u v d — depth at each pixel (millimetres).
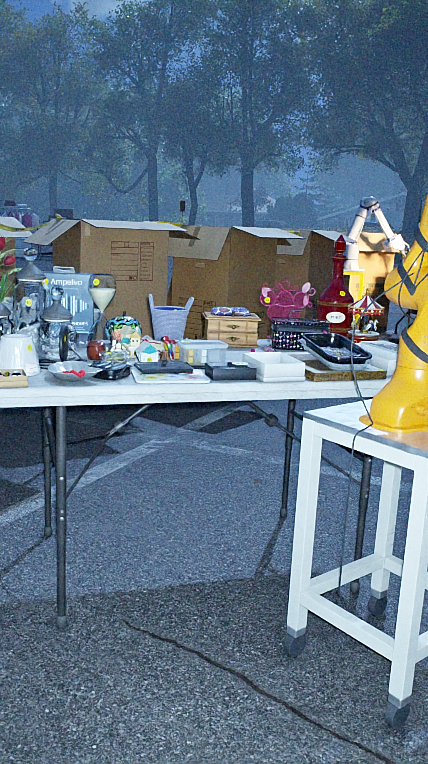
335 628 2091
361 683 1841
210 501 3008
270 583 2338
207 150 37810
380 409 1693
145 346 2138
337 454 3722
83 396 1830
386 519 2084
